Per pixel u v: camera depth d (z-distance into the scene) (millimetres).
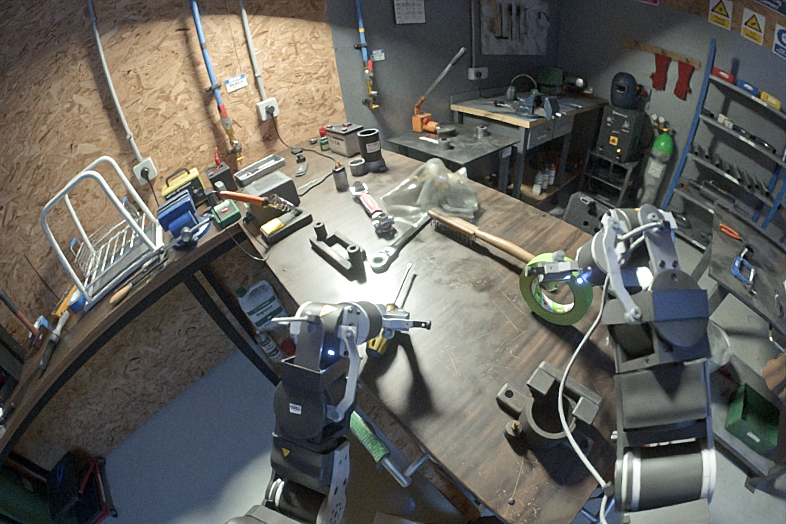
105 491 920
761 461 739
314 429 259
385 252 623
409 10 1156
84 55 339
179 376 1390
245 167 1159
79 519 641
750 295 605
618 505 168
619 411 203
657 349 176
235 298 1476
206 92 834
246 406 1396
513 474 338
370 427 488
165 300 1155
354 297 560
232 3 650
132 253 787
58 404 751
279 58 956
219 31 702
